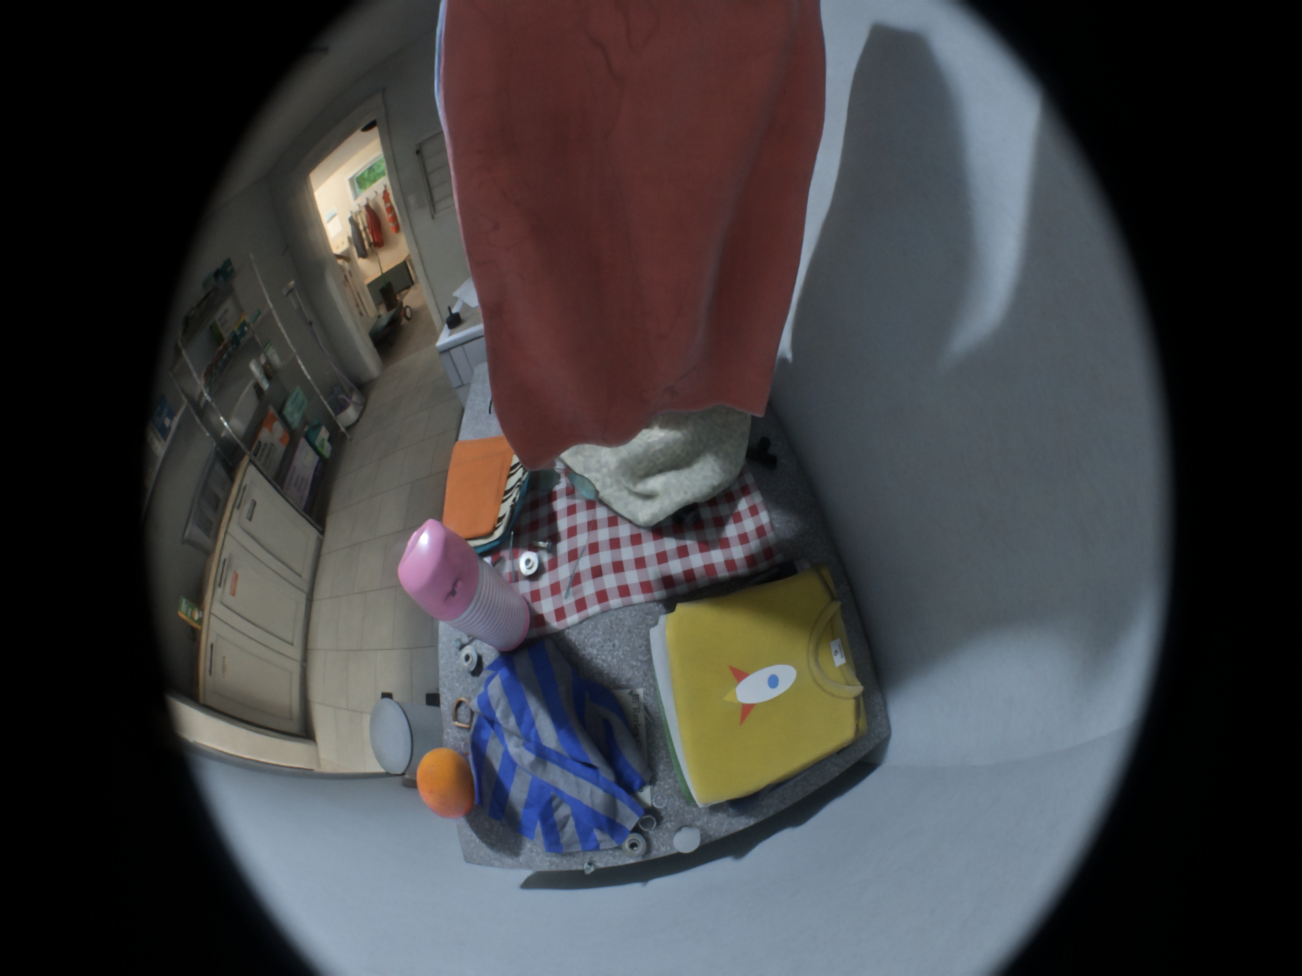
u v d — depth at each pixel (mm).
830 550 412
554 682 300
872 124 145
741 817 255
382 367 2090
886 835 161
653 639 323
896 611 307
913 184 144
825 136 217
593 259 180
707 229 159
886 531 320
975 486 180
